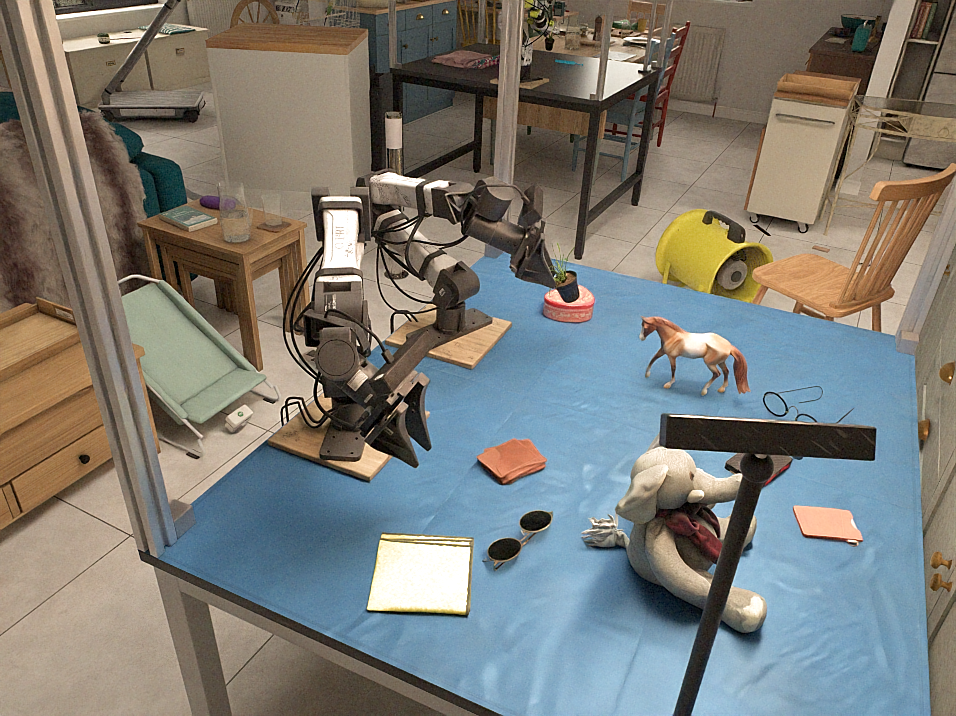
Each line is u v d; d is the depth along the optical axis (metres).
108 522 2.306
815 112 4.202
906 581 1.113
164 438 2.632
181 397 2.624
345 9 5.286
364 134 4.683
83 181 0.822
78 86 6.109
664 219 4.668
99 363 0.935
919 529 1.208
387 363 1.023
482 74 4.048
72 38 6.408
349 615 1.020
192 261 2.970
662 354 1.515
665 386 1.522
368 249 4.100
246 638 1.976
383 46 5.687
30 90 0.754
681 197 5.023
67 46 6.105
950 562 1.449
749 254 3.550
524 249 1.462
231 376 2.763
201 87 7.049
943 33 5.433
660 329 1.465
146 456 1.023
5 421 2.029
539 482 1.265
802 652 1.000
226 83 4.175
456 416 1.413
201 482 2.475
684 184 5.255
